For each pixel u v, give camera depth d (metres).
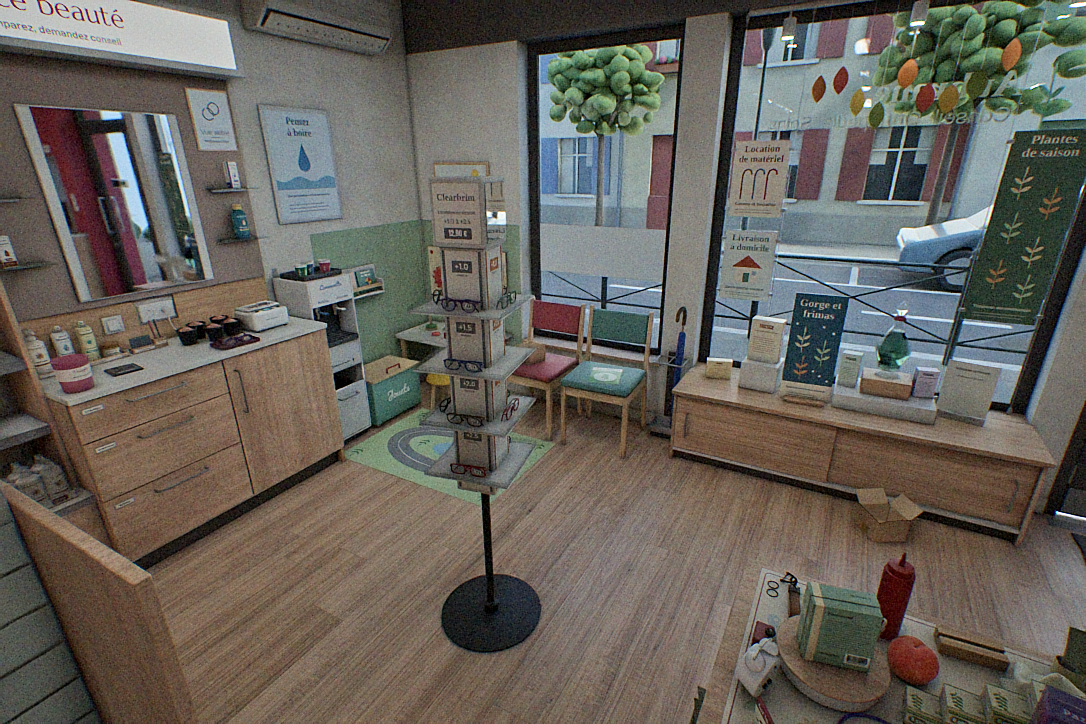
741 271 3.280
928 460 2.680
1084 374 2.578
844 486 2.917
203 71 2.555
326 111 3.357
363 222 3.768
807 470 2.970
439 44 3.690
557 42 3.422
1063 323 2.587
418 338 4.070
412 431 3.735
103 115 2.390
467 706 1.853
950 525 2.740
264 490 2.957
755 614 1.224
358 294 3.774
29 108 2.185
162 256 2.683
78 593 0.742
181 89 2.643
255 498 2.918
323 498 3.002
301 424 3.023
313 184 3.363
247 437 2.752
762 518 2.803
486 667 1.993
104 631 0.738
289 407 2.936
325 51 3.299
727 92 3.045
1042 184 2.511
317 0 2.977
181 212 2.723
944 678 1.074
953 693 0.967
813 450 2.919
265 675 1.973
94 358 2.445
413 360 4.027
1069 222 2.508
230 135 2.870
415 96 3.916
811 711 1.010
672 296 3.442
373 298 3.965
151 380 2.309
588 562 2.506
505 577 2.403
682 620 2.188
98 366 2.415
